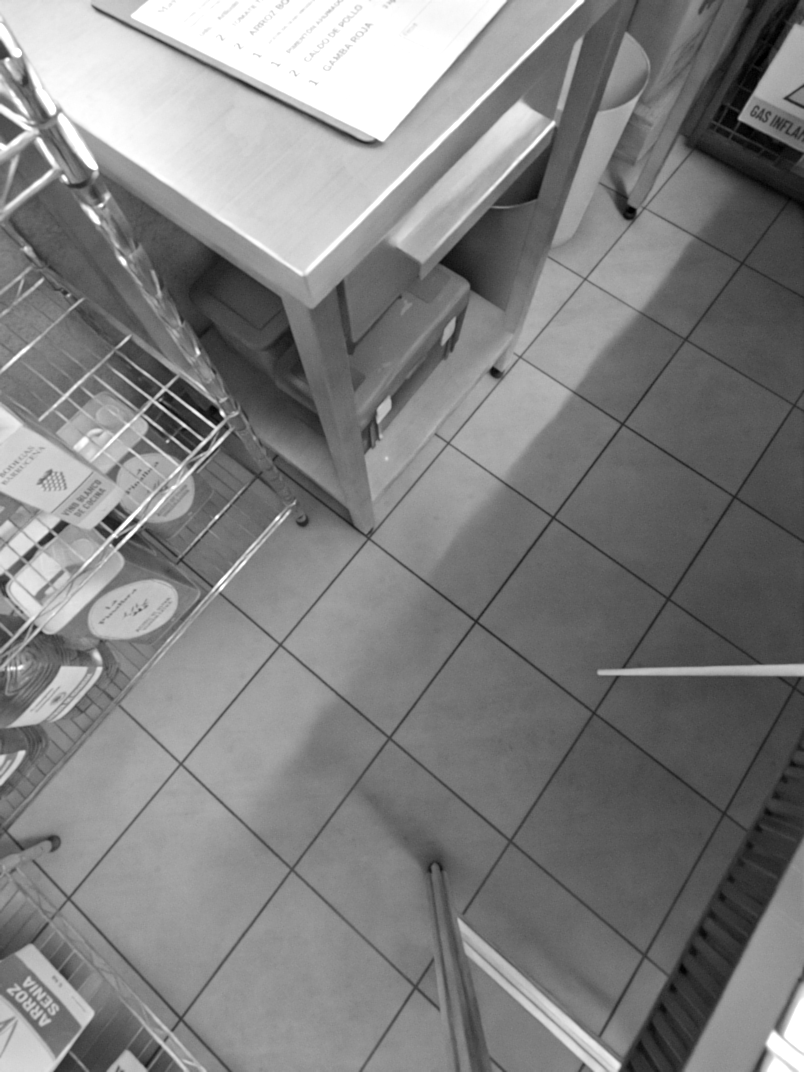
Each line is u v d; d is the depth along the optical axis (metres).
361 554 1.253
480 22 0.458
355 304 0.521
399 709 1.155
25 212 0.770
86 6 0.473
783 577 1.232
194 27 0.459
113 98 0.441
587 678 1.171
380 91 0.436
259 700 1.163
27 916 1.051
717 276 1.470
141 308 0.964
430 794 1.108
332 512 1.284
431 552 1.254
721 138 1.514
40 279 0.832
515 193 1.284
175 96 0.441
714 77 1.684
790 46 1.269
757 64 1.643
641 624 1.203
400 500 1.291
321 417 0.703
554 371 1.389
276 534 1.269
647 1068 0.292
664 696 1.159
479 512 1.281
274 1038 0.993
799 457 1.316
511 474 1.308
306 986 1.016
